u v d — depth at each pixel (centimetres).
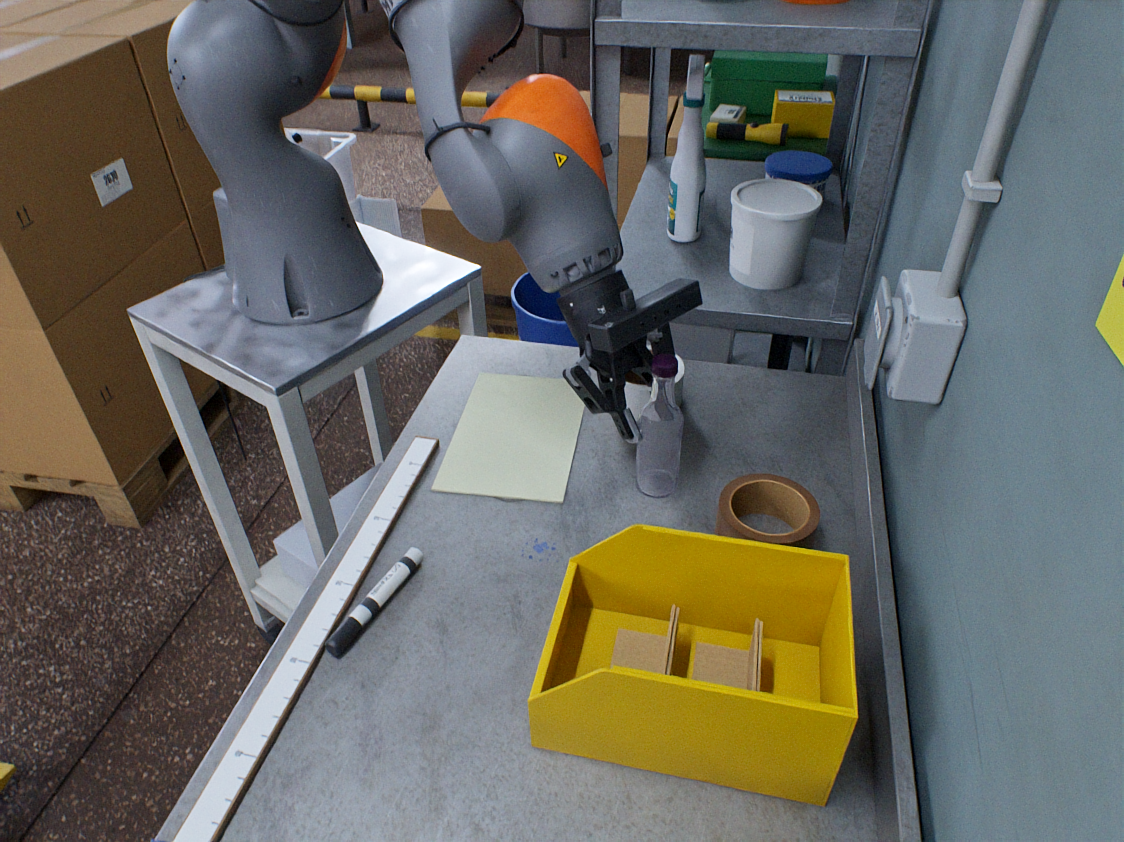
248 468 230.9
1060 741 38.9
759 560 68.3
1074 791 36.9
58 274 178.6
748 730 58.4
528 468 93.5
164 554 205.7
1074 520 40.4
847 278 110.7
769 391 104.6
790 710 55.9
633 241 134.5
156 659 181.0
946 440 64.8
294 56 107.0
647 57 559.8
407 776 65.0
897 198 99.6
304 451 120.6
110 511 210.9
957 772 52.5
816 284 122.1
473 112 474.3
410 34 76.7
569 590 71.3
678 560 70.5
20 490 216.1
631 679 57.8
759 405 102.3
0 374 187.3
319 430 243.9
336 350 118.8
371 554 82.6
